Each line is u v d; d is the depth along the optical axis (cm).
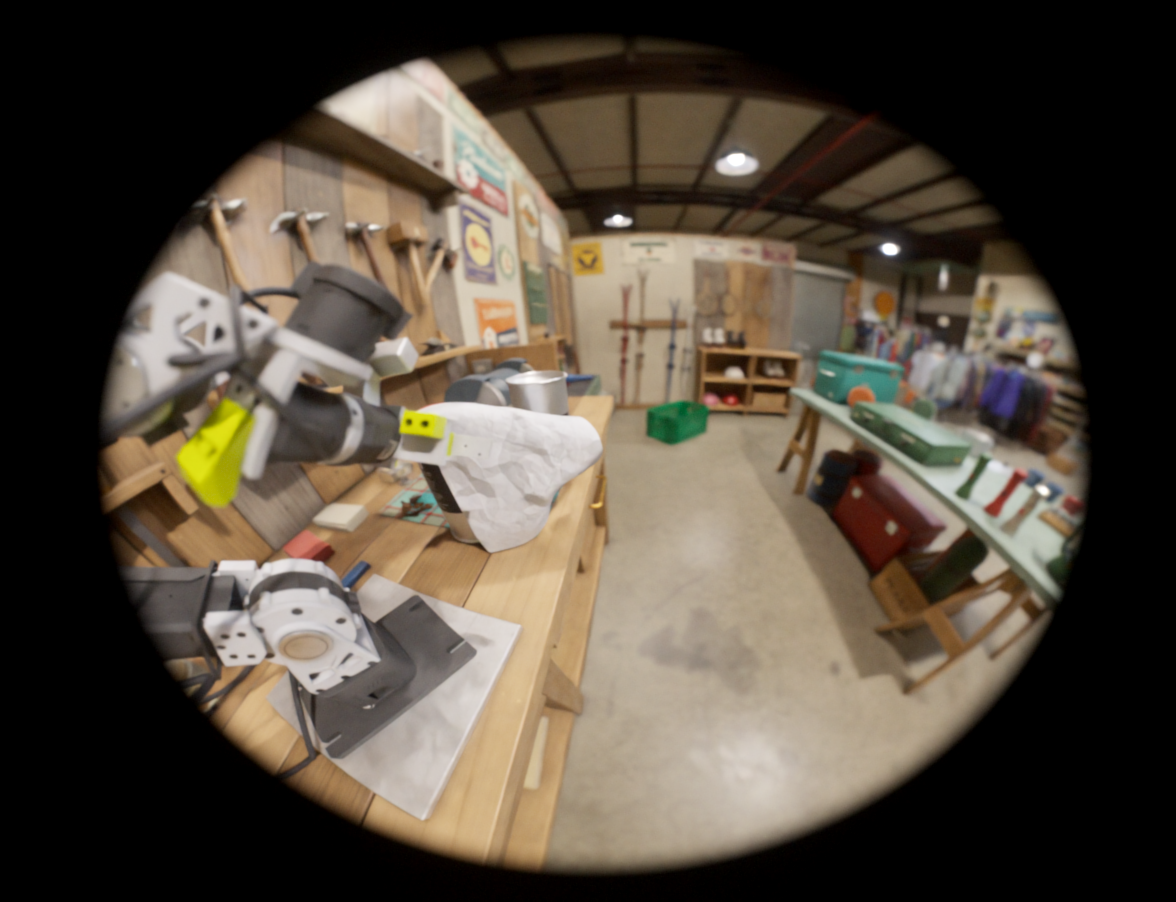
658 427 259.5
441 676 20.4
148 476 12.9
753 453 232.8
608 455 244.5
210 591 8.7
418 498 52.7
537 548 41.4
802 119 125.7
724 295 272.2
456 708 17.9
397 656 19.0
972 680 36.5
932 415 101.8
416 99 32.5
